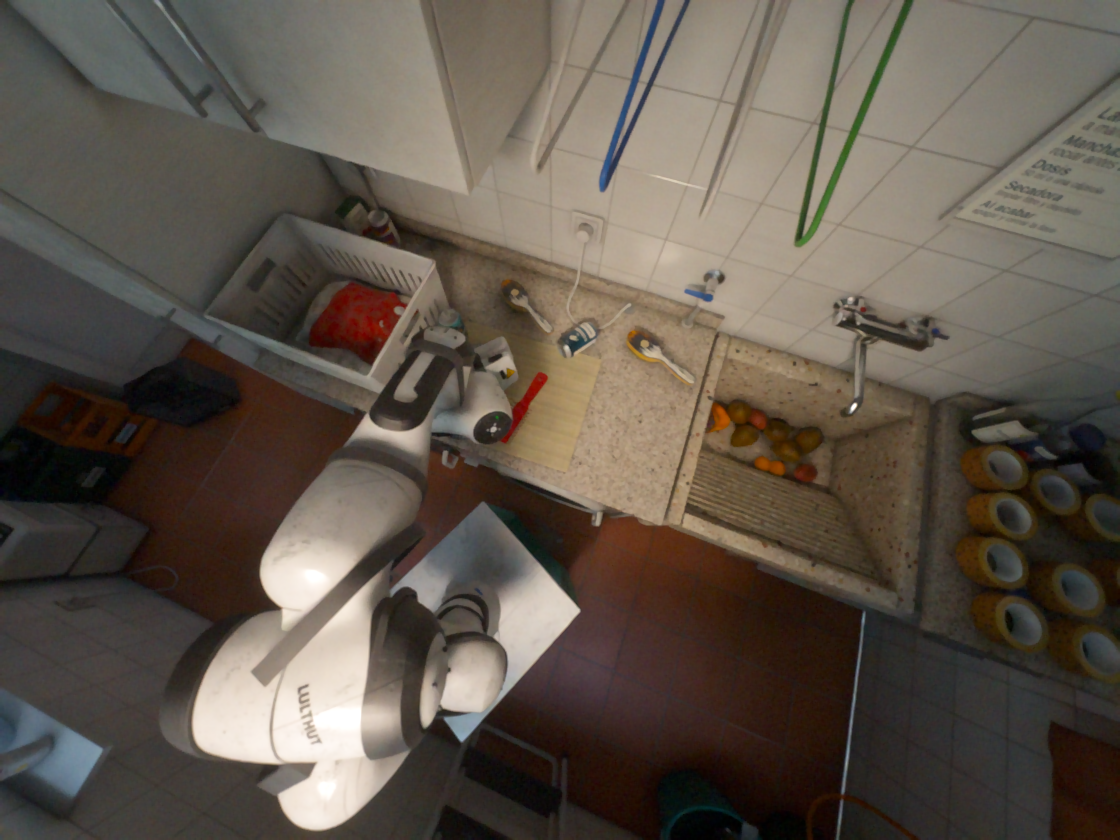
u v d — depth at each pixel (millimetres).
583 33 569
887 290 775
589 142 724
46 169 596
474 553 952
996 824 1002
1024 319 721
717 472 1143
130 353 1879
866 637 1581
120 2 444
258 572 1724
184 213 791
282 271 1002
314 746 263
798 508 1079
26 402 1678
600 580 1692
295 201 1017
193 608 1680
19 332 1500
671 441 973
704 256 872
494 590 924
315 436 1926
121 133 662
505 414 595
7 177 563
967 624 830
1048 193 532
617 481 943
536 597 917
